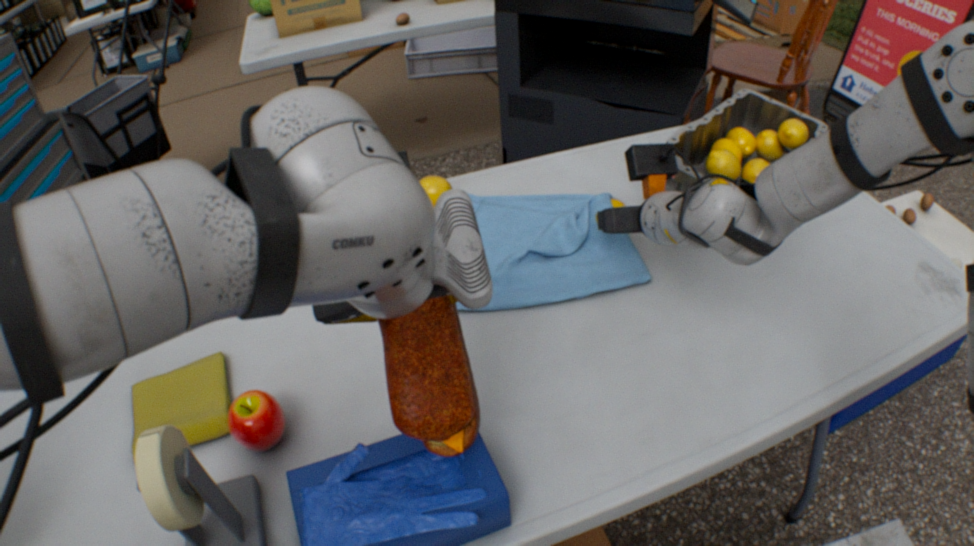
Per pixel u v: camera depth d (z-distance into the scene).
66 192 0.180
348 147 0.249
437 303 0.605
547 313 0.885
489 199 1.123
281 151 0.246
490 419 0.747
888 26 2.573
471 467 0.613
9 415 0.159
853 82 2.846
